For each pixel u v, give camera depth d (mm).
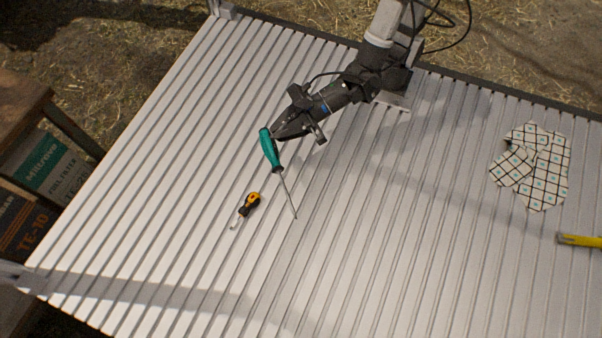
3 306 1284
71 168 1307
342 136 967
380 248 838
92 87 2111
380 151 945
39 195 1300
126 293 810
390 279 819
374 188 901
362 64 740
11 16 2381
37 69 2181
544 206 867
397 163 942
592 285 790
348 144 956
